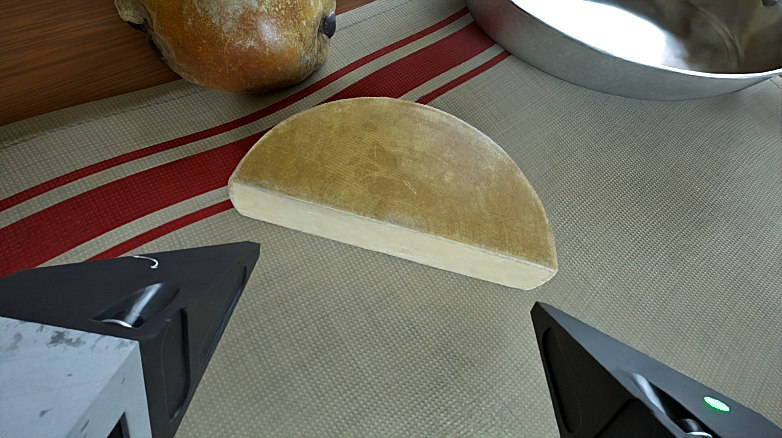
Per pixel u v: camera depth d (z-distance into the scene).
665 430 0.073
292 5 0.179
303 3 0.183
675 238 0.216
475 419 0.161
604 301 0.193
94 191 0.173
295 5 0.180
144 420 0.069
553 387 0.111
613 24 0.282
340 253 0.181
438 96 0.230
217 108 0.201
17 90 0.189
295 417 0.150
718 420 0.081
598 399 0.093
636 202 0.222
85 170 0.176
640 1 0.299
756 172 0.247
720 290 0.206
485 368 0.170
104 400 0.055
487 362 0.171
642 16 0.291
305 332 0.164
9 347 0.055
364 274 0.178
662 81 0.223
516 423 0.163
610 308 0.192
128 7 0.181
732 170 0.244
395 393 0.160
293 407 0.152
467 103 0.231
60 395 0.052
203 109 0.199
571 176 0.222
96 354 0.057
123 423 0.063
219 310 0.098
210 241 0.173
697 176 0.237
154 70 0.206
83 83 0.196
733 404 0.090
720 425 0.079
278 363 0.157
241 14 0.168
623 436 0.084
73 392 0.052
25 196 0.167
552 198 0.213
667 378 0.095
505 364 0.172
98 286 0.076
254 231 0.178
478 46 0.253
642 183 0.228
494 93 0.238
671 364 0.185
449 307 0.179
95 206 0.171
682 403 0.084
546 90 0.247
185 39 0.173
